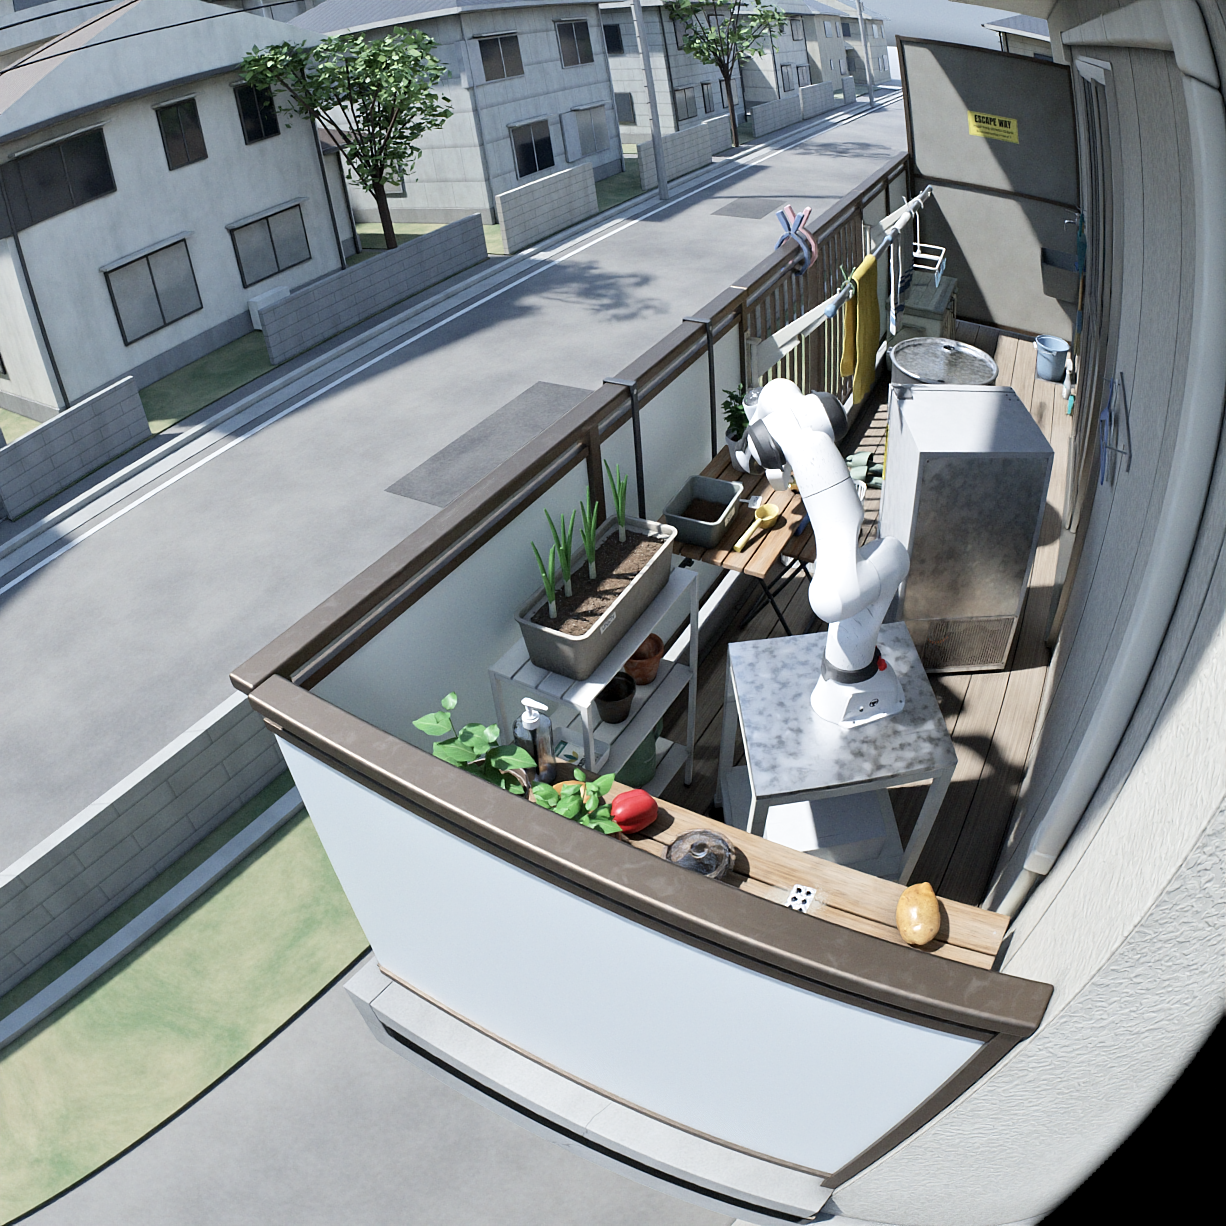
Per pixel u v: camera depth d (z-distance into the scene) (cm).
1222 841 33.8
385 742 121.2
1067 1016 51.3
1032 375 410.1
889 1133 85.6
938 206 451.6
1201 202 49.9
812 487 153.3
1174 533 68.0
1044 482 203.2
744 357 265.9
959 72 390.1
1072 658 174.0
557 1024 138.0
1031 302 434.0
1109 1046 46.6
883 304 431.3
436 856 127.5
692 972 98.1
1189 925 37.0
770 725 170.5
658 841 143.2
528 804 106.9
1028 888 105.2
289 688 134.6
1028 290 431.8
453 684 183.5
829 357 352.7
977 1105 66.3
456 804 109.1
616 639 182.9
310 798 149.6
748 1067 103.2
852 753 157.7
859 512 150.9
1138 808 60.4
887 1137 86.4
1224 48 30.4
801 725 168.2
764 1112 108.8
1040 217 400.8
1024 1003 59.6
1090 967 50.2
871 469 358.2
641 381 211.0
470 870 122.5
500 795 109.1
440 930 145.6
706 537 212.1
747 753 168.5
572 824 102.7
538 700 213.2
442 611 174.8
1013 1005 60.2
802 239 287.5
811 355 334.9
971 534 219.6
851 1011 80.3
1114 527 147.3
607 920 104.5
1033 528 211.5
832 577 149.0
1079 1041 50.5
